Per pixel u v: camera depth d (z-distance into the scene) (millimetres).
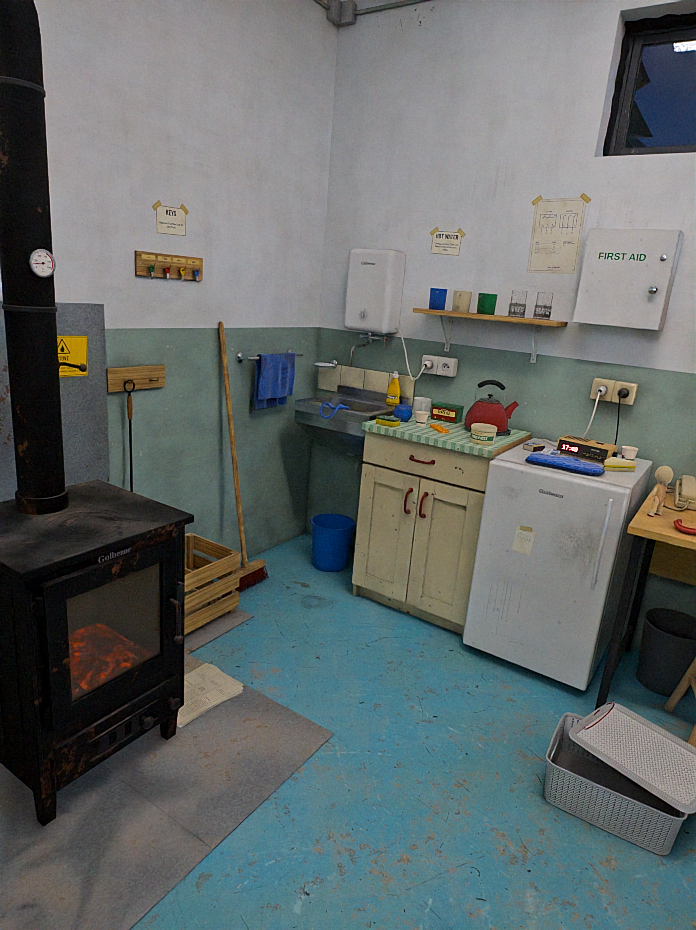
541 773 1921
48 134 1920
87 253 2114
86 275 2129
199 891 1464
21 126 1401
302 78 2794
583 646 2248
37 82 1408
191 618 2459
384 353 3116
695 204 2264
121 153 2138
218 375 2764
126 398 2379
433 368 2929
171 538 1699
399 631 2663
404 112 2815
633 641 2696
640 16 2312
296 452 3392
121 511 1723
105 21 1991
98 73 2009
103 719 1639
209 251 2563
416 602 2721
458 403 2942
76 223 2058
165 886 1465
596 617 2200
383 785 1824
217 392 2782
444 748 1994
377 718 2108
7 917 1367
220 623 2604
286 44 2667
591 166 2431
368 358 3175
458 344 2885
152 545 1645
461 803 1782
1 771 1757
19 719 1515
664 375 2429
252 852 1575
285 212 2895
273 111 2690
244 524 3151
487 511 2358
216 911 1421
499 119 2590
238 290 2752
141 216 2258
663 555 2501
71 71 1936
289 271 3011
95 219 2111
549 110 2477
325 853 1589
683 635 2463
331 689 2241
